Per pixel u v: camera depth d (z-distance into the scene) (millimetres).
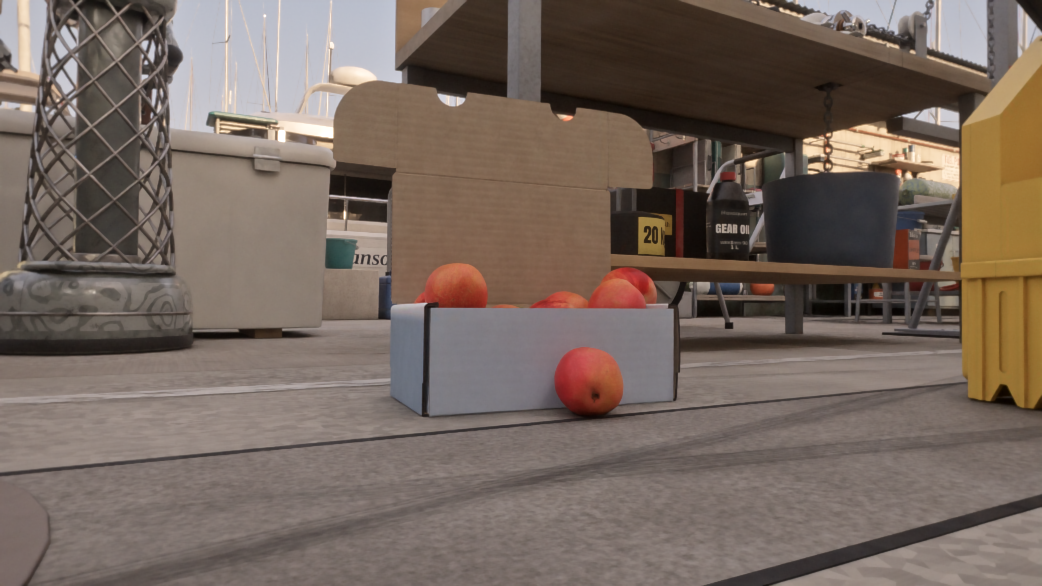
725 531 349
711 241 1656
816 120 2373
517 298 903
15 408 719
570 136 941
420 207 853
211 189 1934
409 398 737
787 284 2636
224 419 663
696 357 1456
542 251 920
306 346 1697
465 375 702
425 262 853
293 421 655
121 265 1428
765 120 2379
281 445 548
